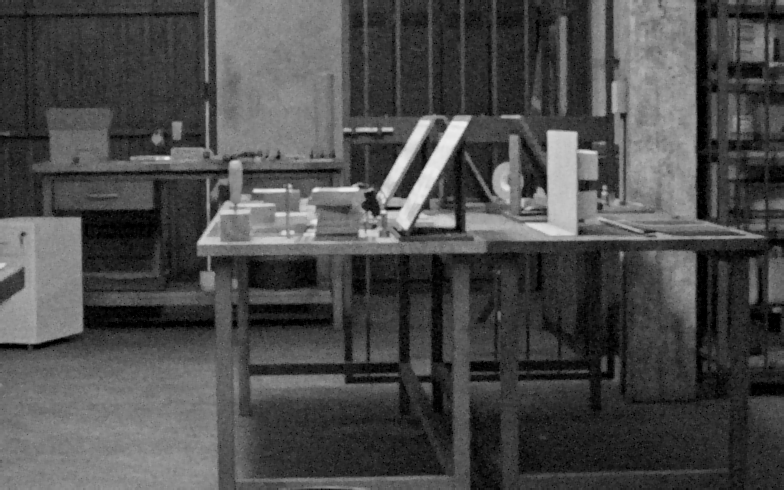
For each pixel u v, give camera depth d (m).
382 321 10.396
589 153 4.956
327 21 12.283
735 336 4.864
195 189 12.453
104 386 7.939
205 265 12.455
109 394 7.707
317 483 4.832
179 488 5.738
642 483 4.876
